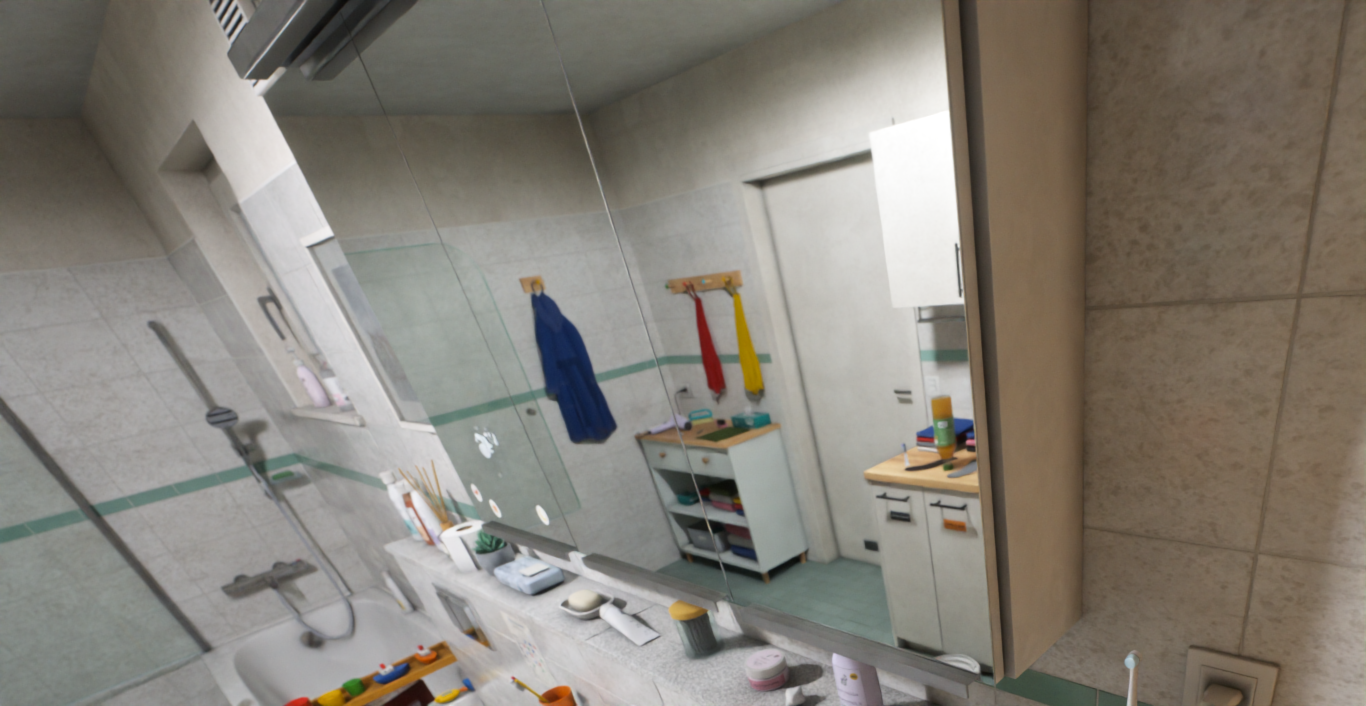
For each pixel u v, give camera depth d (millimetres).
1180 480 616
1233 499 595
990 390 531
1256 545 605
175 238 2487
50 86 2141
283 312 2461
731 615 1284
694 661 1225
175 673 3039
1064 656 812
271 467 3094
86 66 2038
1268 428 549
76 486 2683
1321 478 544
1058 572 688
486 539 1687
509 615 1627
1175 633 701
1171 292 543
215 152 1764
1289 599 609
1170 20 460
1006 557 608
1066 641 798
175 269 2720
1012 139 460
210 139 1738
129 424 2743
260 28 808
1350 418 511
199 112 1690
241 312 2431
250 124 1531
